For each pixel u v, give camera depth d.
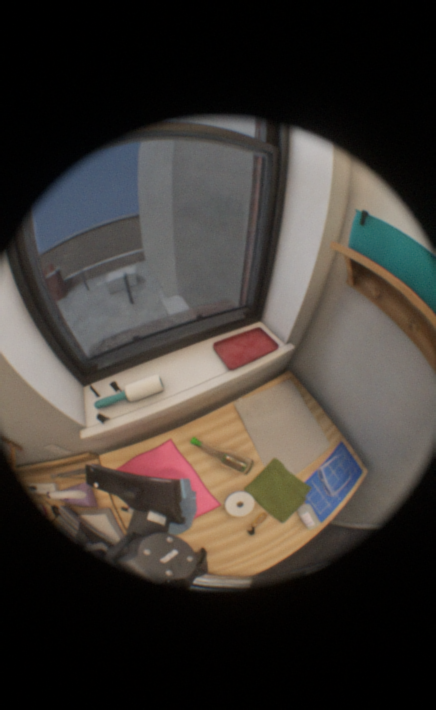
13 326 0.117
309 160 0.143
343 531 0.444
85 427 0.320
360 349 0.401
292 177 0.225
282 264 0.444
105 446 0.446
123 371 0.465
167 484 0.119
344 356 0.470
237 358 0.520
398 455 0.238
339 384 0.519
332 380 0.549
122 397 0.371
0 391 0.089
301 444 0.504
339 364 0.500
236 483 0.418
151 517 0.120
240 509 0.327
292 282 0.442
